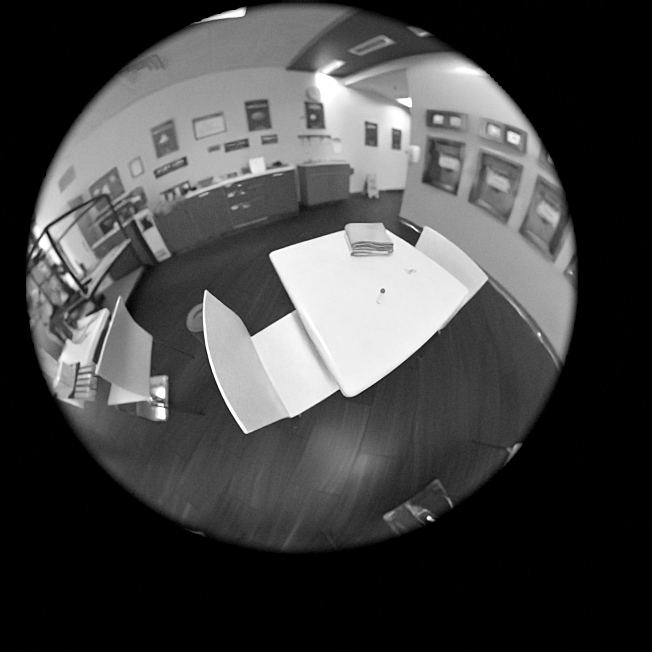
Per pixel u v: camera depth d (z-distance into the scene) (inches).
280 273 22.16
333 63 47.65
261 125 80.26
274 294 60.10
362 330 14.74
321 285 19.67
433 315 14.50
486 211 42.02
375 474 16.85
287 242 86.70
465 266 20.34
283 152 99.24
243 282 66.51
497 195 37.17
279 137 90.70
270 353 26.54
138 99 26.89
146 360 23.08
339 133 101.65
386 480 14.87
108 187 51.63
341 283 19.60
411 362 35.93
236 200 89.54
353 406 30.72
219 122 68.07
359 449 22.58
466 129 30.08
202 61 25.46
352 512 9.75
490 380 22.75
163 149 61.79
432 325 13.68
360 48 27.42
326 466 20.47
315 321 16.10
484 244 48.89
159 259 89.59
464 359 31.32
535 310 23.54
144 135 48.13
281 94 68.45
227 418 29.52
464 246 60.88
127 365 16.81
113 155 41.82
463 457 11.02
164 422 25.19
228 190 83.63
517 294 34.24
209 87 47.82
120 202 63.45
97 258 60.26
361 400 31.49
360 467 19.05
